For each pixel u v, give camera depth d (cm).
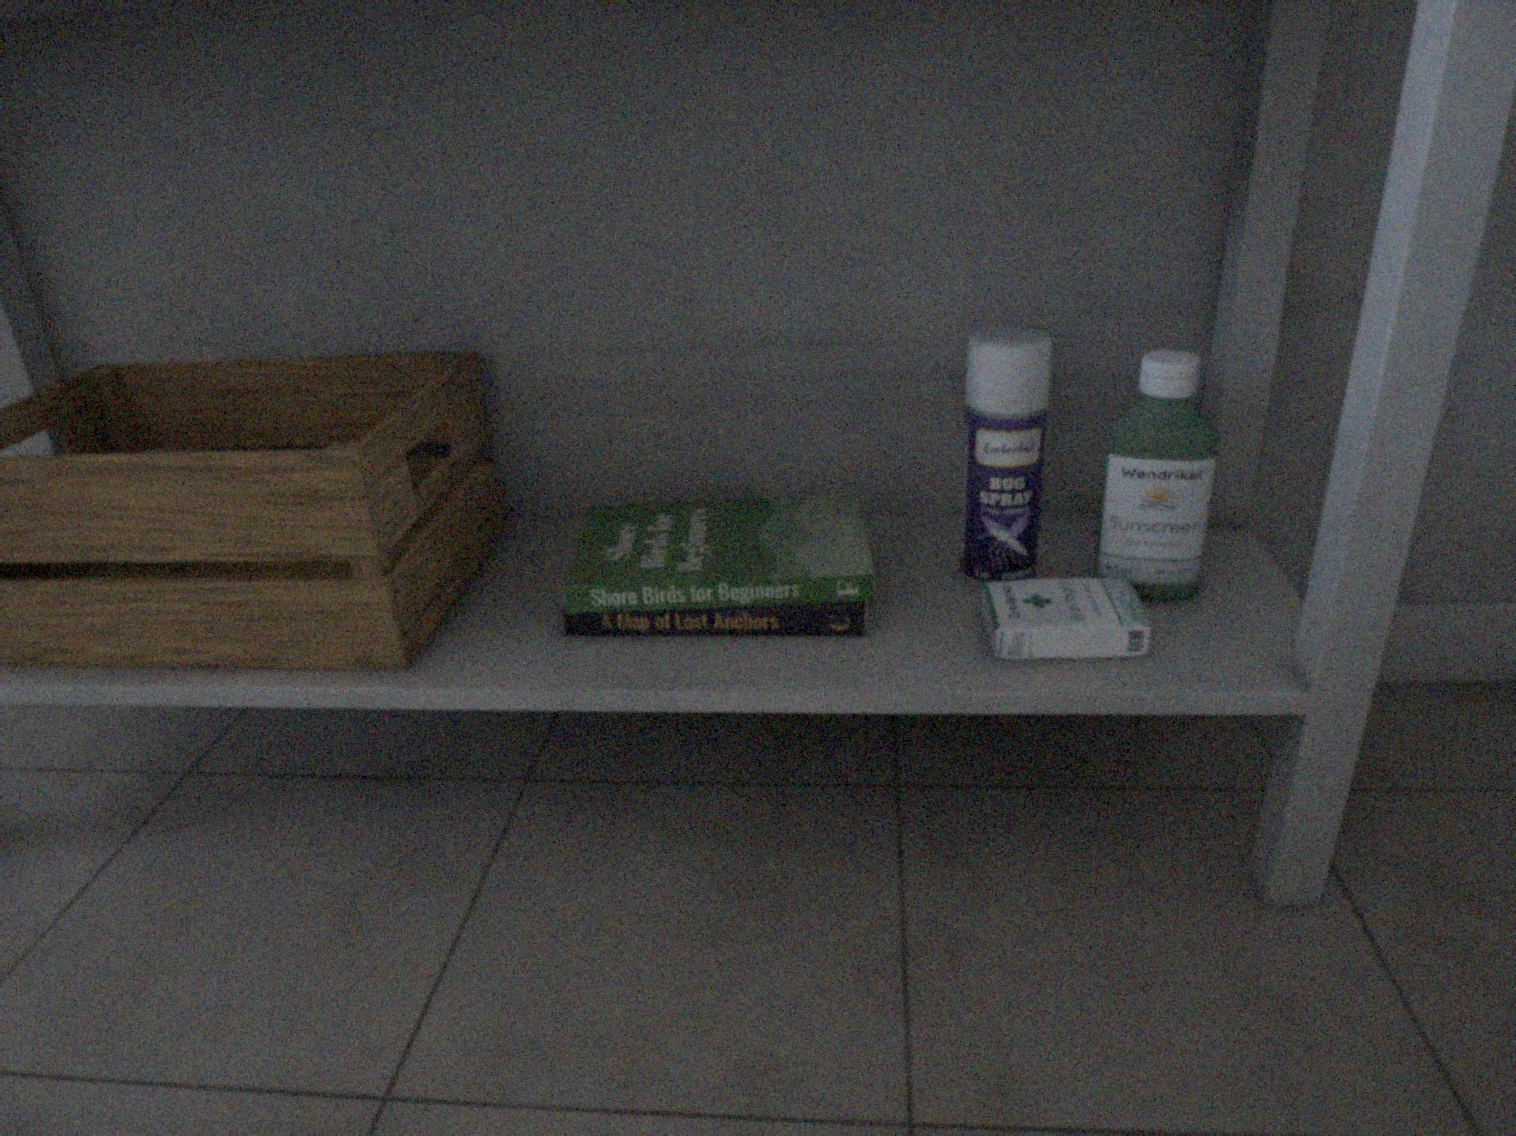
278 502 73.0
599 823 90.9
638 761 98.6
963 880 82.5
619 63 85.7
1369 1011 69.3
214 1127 66.1
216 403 96.5
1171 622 78.8
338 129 89.9
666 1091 67.1
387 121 89.3
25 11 75.6
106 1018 74.3
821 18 82.9
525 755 100.3
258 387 95.4
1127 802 89.7
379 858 88.2
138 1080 69.5
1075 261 89.4
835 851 86.3
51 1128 66.4
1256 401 87.7
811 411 97.4
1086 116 84.3
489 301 95.5
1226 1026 69.0
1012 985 73.1
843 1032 70.4
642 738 101.8
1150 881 81.2
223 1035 72.6
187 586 76.8
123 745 105.0
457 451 89.2
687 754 99.1
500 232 92.6
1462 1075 64.6
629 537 85.8
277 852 89.5
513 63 86.3
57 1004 75.6
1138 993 71.9
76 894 85.9
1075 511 97.5
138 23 87.4
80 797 97.6
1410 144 56.1
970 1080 66.6
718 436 99.3
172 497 73.6
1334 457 66.1
